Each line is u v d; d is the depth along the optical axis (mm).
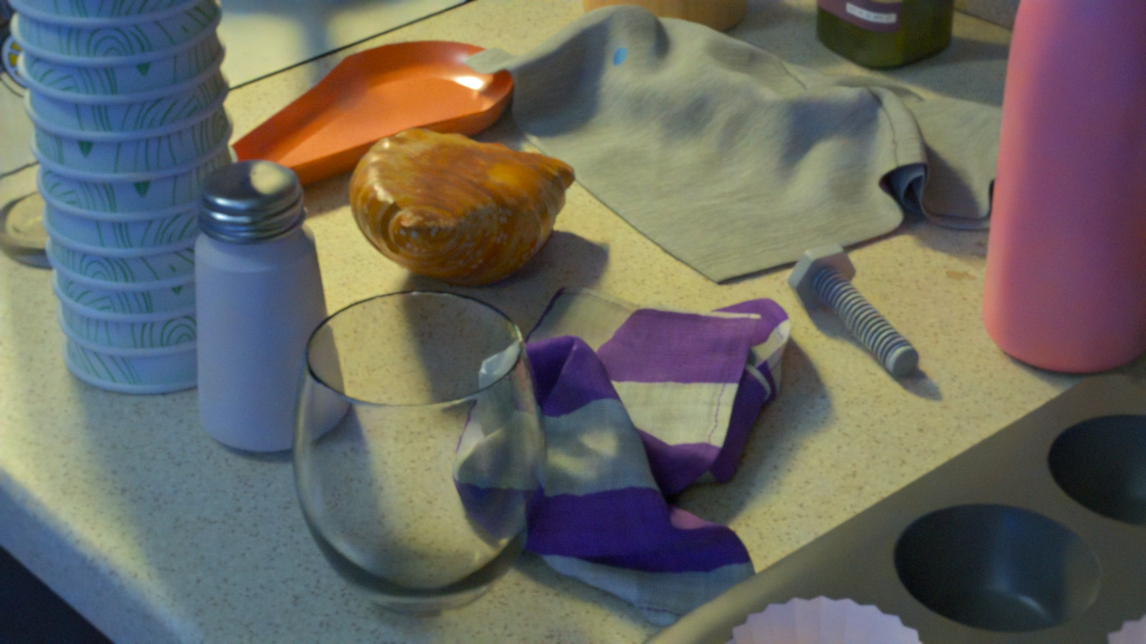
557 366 785
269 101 1103
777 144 1026
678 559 769
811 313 923
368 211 877
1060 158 828
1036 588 752
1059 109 818
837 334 909
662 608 749
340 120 1073
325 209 1005
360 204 885
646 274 952
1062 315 861
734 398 834
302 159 1037
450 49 1119
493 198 908
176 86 810
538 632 746
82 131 812
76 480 824
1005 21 1169
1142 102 810
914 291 938
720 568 764
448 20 1188
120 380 873
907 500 756
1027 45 822
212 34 828
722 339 866
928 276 949
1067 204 836
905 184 975
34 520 812
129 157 819
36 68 812
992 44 1155
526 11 1197
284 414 824
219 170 805
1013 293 871
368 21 1187
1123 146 819
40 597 890
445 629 747
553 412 789
